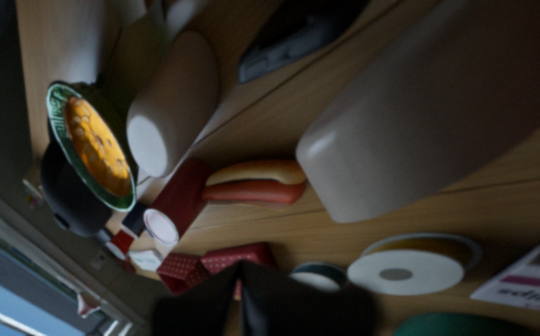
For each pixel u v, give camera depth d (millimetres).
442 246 164
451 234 161
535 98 84
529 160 115
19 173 773
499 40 76
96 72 249
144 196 409
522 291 142
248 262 88
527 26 75
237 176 213
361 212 132
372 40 116
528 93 83
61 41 245
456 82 84
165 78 166
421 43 85
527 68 80
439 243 165
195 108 178
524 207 129
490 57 79
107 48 217
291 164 179
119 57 216
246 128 194
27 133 730
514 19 74
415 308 232
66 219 501
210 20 151
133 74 221
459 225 154
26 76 341
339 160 117
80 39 228
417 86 87
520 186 124
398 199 116
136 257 788
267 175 192
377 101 95
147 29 180
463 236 158
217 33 154
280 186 191
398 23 108
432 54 82
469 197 140
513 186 125
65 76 286
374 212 127
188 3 151
